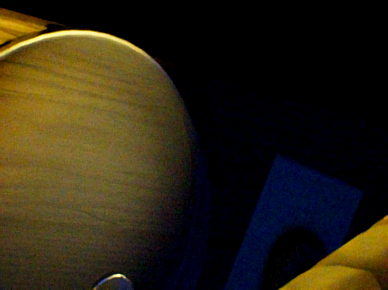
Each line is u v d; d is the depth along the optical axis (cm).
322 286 5.9
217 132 76.4
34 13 109.3
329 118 85.0
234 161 78.9
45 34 61.6
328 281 6.0
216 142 76.7
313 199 87.6
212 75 74.0
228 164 78.5
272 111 79.7
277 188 83.6
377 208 95.0
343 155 88.2
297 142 83.2
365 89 154.5
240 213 81.6
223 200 79.7
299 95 82.4
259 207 83.0
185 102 73.0
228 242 83.8
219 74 74.8
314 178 86.6
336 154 87.5
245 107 77.5
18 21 61.3
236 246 83.6
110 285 60.1
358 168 90.5
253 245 84.3
